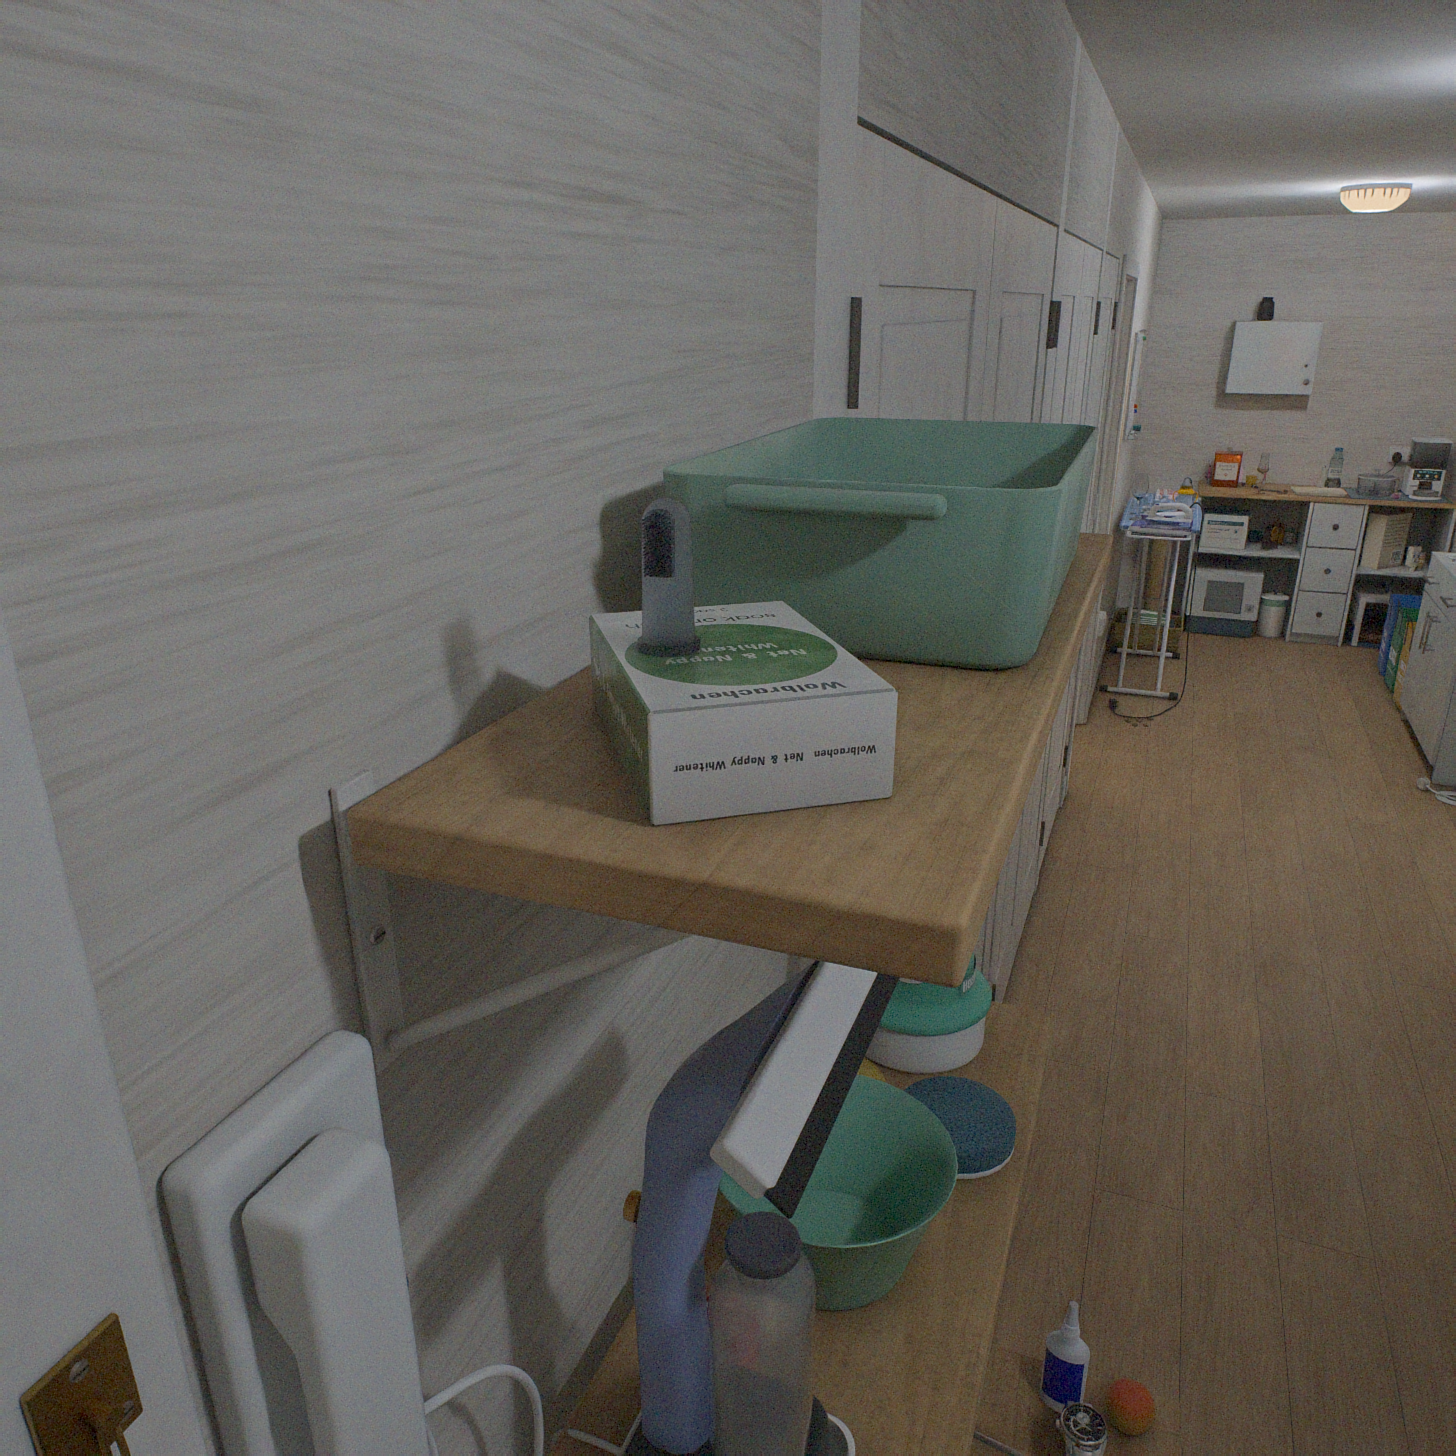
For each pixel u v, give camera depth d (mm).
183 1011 357
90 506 303
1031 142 1710
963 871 336
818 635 431
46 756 301
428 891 475
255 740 371
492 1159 556
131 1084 341
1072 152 2195
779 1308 691
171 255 317
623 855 347
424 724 457
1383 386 6512
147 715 329
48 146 280
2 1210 290
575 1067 631
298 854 397
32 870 286
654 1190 495
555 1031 602
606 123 530
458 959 503
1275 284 6540
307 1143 391
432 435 438
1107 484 5000
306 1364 370
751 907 331
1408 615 5460
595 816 373
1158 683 5770
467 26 426
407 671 442
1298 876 3961
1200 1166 2633
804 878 332
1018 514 482
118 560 314
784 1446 554
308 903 405
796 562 525
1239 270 6583
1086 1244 2416
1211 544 6748
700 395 673
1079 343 2887
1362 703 5667
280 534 369
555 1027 601
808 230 815
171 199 315
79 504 300
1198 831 4302
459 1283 541
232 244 336
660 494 638
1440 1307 2261
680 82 596
